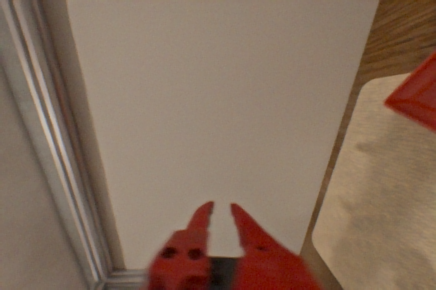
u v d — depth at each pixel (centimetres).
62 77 24.8
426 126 15.0
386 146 20.9
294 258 5.9
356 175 25.2
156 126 28.0
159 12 22.5
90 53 23.8
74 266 127.8
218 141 29.5
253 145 30.1
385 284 20.3
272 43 24.4
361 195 24.2
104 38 23.2
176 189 32.7
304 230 38.2
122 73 24.9
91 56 24.0
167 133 28.6
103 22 22.6
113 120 27.4
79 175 29.2
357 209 24.7
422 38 17.9
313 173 32.8
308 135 29.8
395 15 20.9
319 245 33.1
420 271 16.9
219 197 33.8
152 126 28.0
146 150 29.5
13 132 85.7
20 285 92.1
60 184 105.0
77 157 28.2
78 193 28.7
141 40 23.5
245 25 23.4
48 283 107.9
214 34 23.6
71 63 24.2
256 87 26.5
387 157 20.7
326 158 31.7
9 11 19.4
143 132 28.3
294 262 5.7
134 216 34.6
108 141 28.6
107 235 36.2
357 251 24.4
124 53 24.0
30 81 22.2
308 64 25.6
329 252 30.2
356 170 25.2
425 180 16.9
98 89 25.6
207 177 32.0
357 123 25.4
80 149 28.6
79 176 28.7
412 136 18.2
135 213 34.4
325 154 31.4
